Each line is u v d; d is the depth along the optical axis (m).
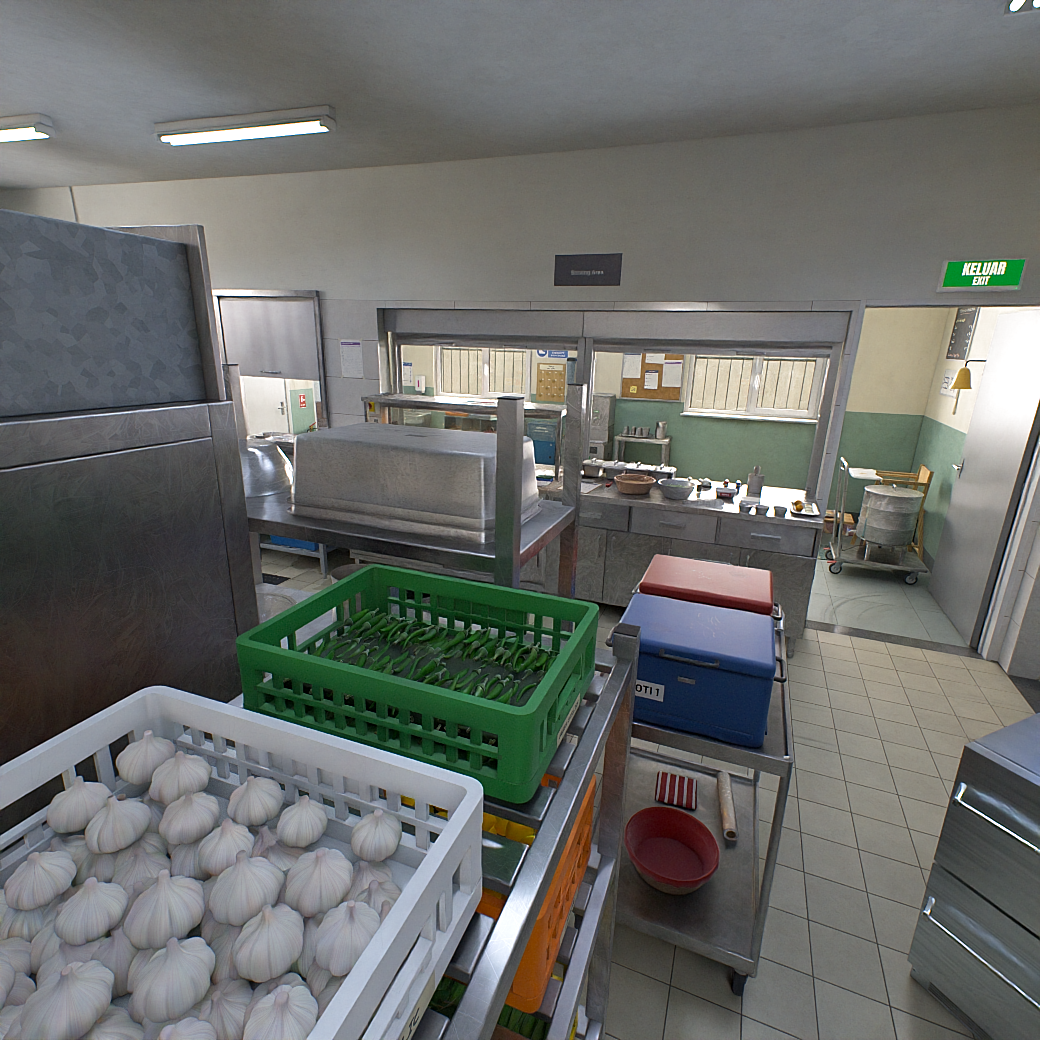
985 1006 1.677
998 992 1.643
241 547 1.206
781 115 3.220
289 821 0.521
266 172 4.645
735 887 1.953
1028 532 3.525
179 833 0.516
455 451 1.183
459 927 0.496
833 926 2.026
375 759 0.545
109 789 0.616
